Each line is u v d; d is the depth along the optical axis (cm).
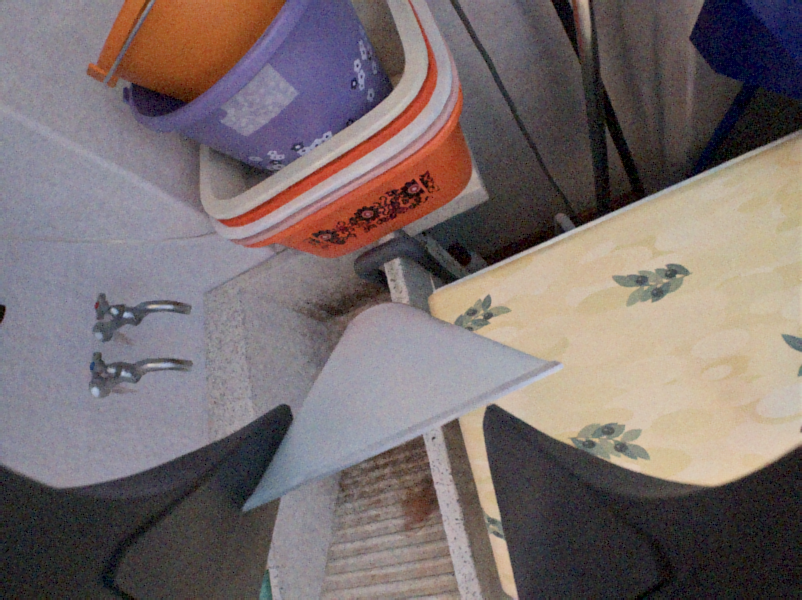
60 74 53.9
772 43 37.5
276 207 55.6
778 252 39.2
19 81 48.0
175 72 43.0
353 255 83.3
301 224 58.2
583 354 45.6
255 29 42.9
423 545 65.4
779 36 36.8
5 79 46.3
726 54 43.8
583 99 90.8
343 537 75.0
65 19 55.3
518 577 11.0
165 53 40.8
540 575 9.5
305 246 68.2
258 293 88.1
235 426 75.4
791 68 36.3
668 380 41.1
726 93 63.1
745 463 36.1
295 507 72.9
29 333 57.5
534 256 51.2
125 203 63.4
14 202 57.5
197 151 74.0
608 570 6.6
